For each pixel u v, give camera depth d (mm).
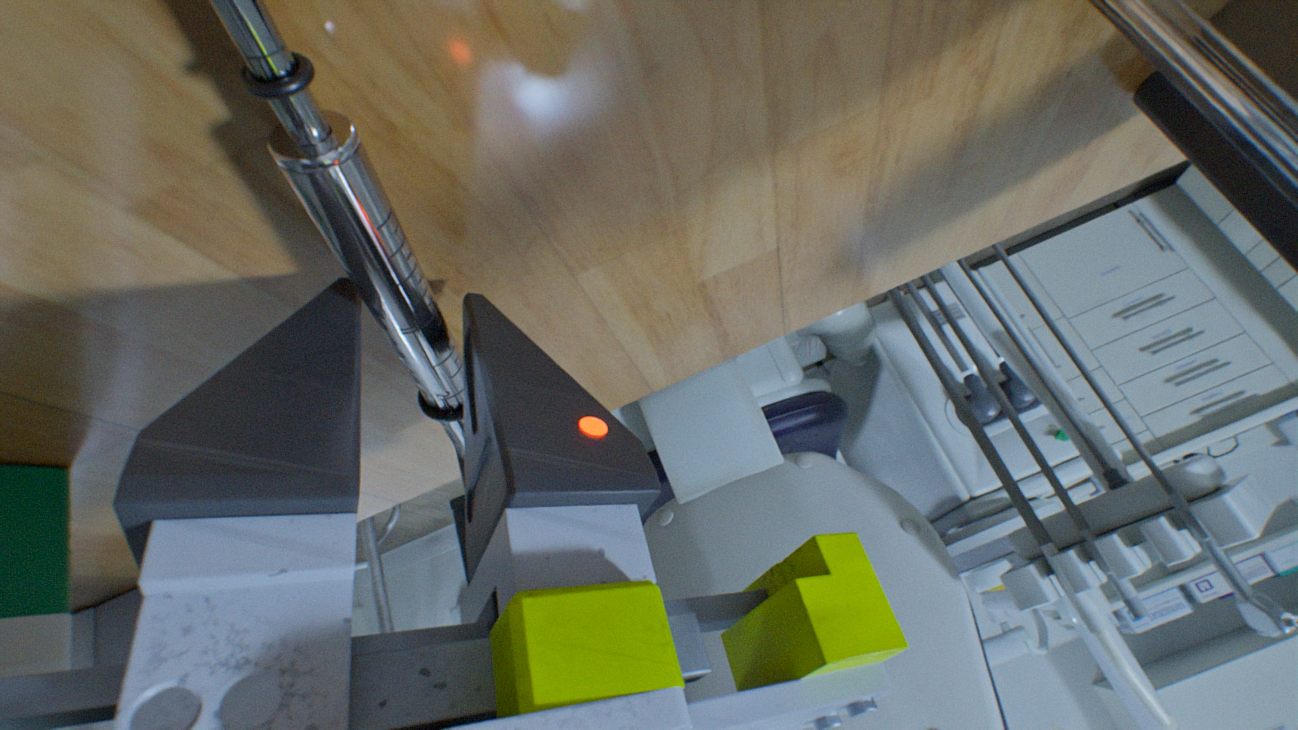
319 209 95
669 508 971
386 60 97
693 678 104
